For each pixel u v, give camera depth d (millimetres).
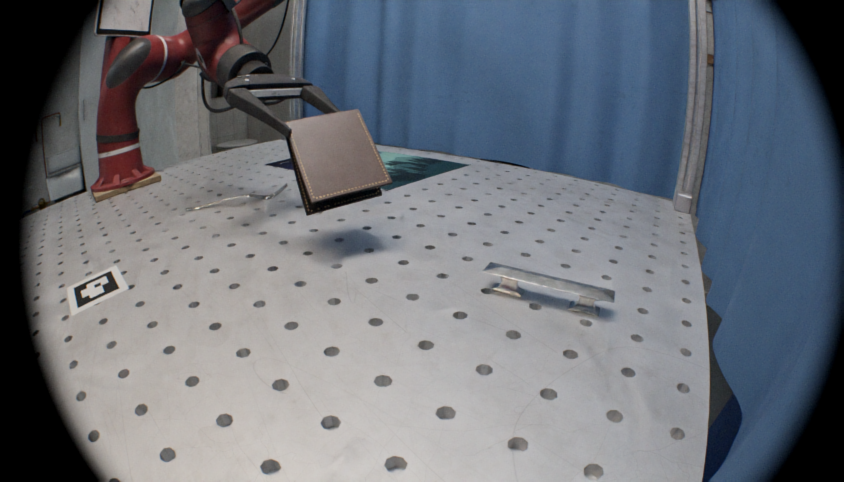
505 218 555
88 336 223
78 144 2003
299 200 604
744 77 290
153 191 668
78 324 233
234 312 301
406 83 1027
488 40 858
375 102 1130
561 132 840
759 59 219
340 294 344
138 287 315
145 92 1815
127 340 235
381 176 413
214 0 411
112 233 444
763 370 175
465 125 971
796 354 118
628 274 398
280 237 460
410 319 313
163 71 691
